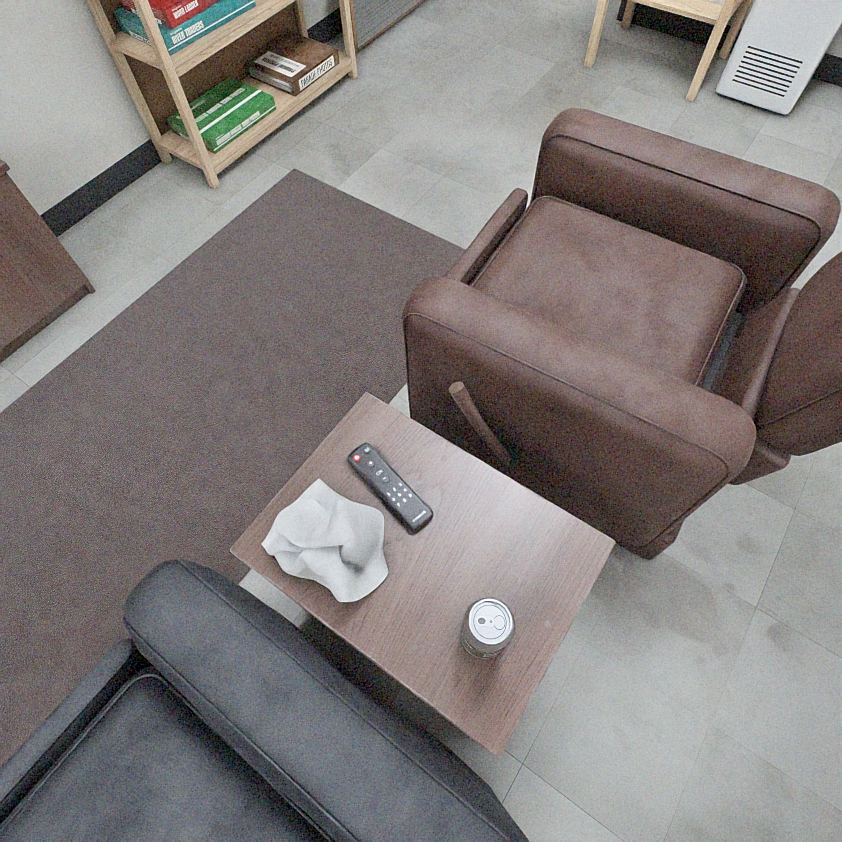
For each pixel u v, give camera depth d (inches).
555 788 46.68
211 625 30.97
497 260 51.78
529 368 39.98
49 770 33.31
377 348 68.90
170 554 56.87
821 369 36.38
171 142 84.22
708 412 36.82
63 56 69.34
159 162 87.36
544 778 47.04
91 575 55.99
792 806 45.74
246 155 87.92
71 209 79.59
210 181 83.21
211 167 81.70
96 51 72.14
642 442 38.13
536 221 53.85
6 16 62.76
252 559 34.30
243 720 28.85
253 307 72.52
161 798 31.24
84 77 72.49
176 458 62.14
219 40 72.86
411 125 90.75
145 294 74.00
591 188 54.24
